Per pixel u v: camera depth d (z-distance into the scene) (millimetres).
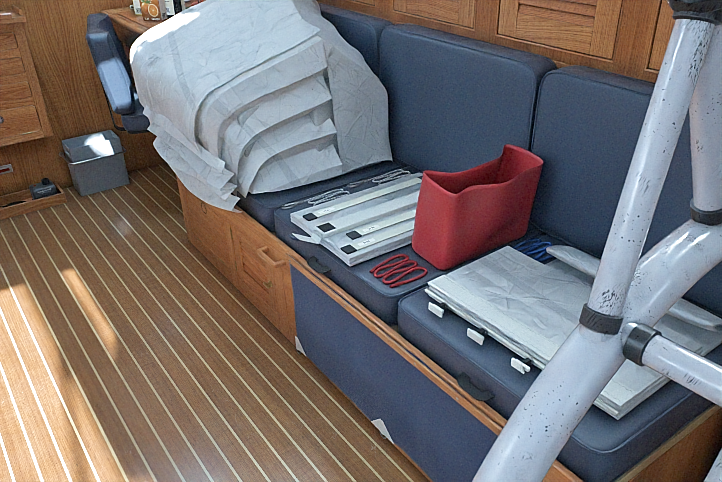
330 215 1819
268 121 1923
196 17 2201
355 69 1966
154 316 2253
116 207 2987
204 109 1882
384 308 1559
